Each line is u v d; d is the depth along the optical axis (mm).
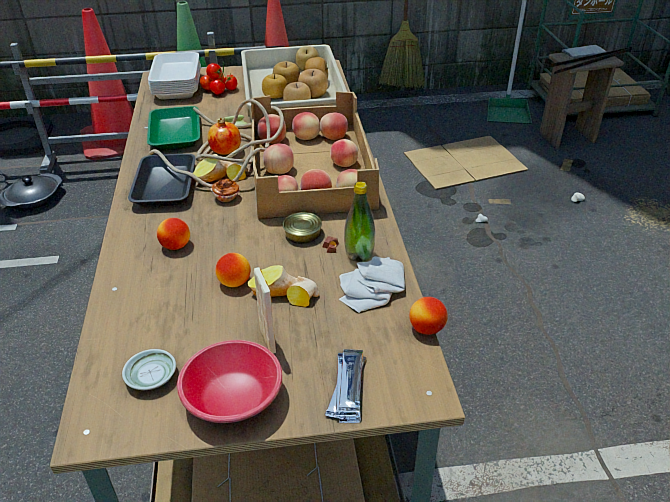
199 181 1681
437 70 3953
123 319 1324
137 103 2099
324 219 1589
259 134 1842
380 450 1714
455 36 3834
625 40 3995
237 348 1198
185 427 1116
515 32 3868
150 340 1278
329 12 3648
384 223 1574
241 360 1202
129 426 1119
